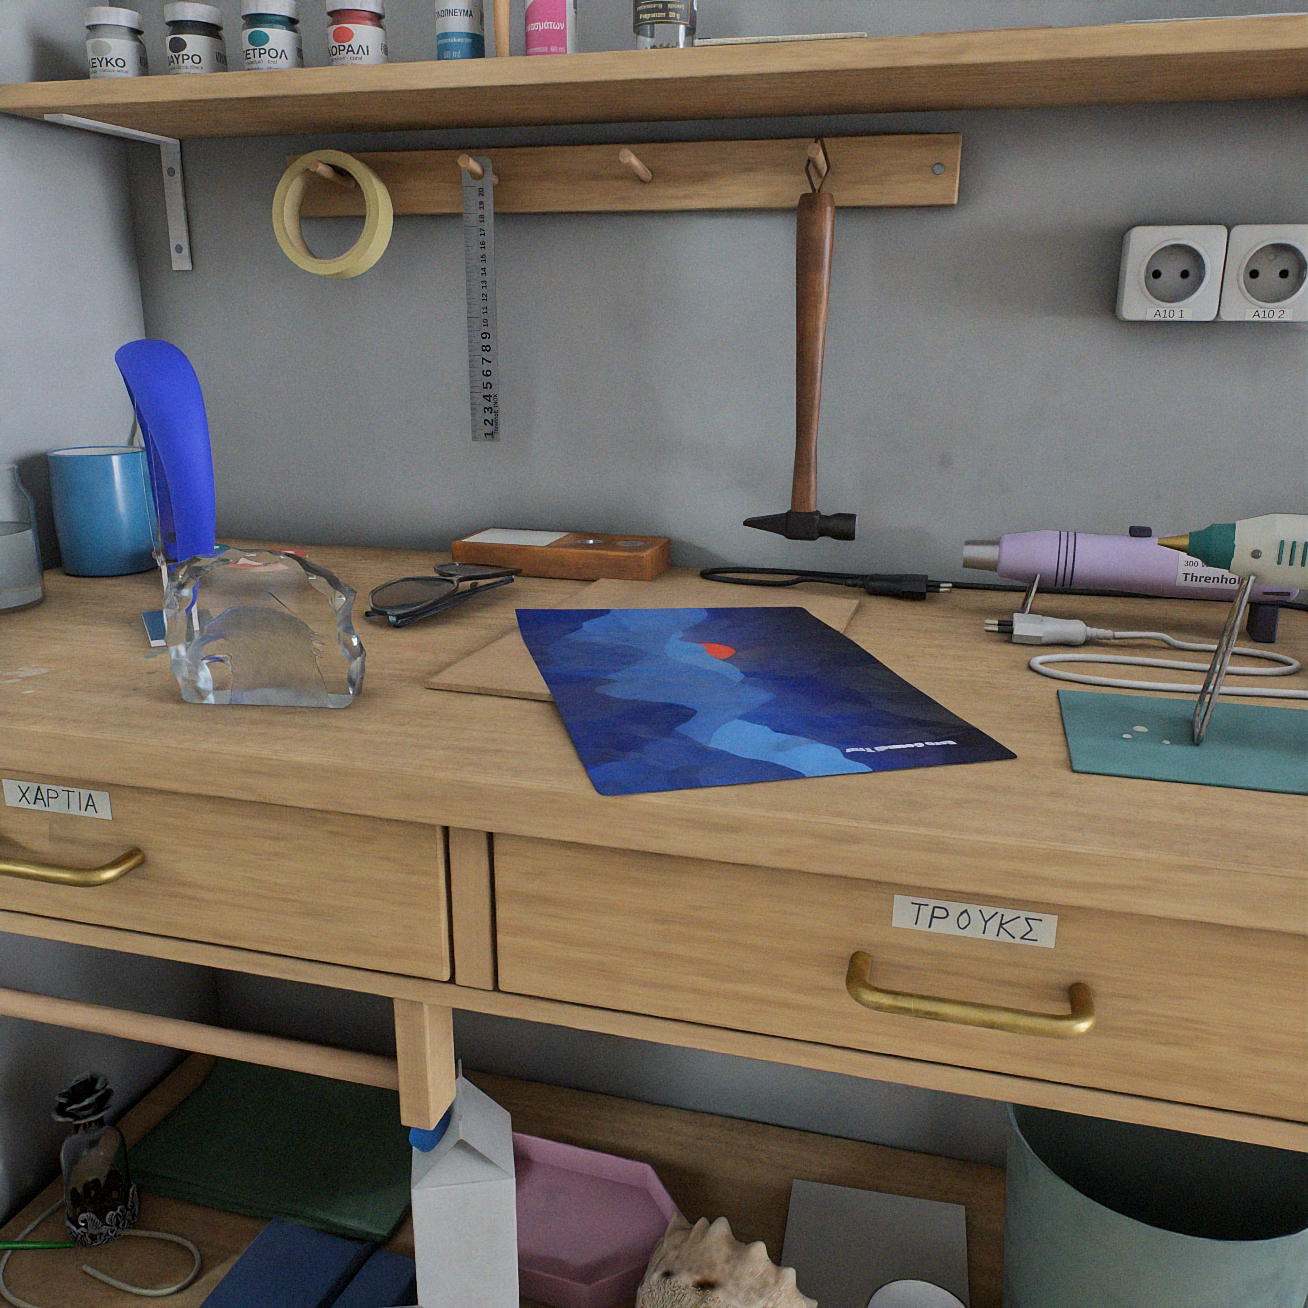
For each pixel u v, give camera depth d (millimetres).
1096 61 695
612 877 557
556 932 574
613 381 983
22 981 1006
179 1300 915
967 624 820
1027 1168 751
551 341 988
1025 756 571
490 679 670
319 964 622
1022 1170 759
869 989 503
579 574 946
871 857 498
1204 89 775
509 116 898
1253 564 557
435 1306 805
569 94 809
